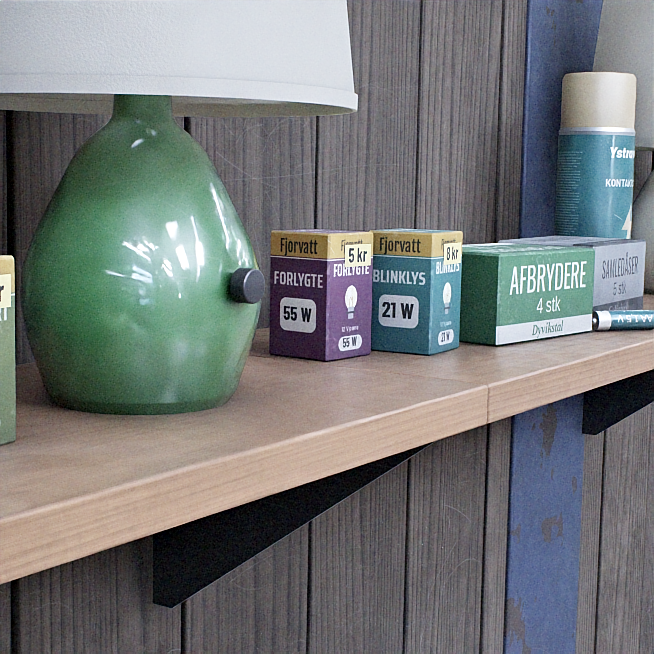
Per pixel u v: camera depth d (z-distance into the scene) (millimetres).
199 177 576
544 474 1321
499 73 1183
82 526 428
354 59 974
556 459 1344
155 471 463
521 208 1231
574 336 882
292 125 913
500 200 1197
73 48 496
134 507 448
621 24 1171
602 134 1085
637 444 1557
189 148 580
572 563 1404
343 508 1014
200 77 501
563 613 1395
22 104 660
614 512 1511
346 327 750
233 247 576
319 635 1000
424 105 1068
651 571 1643
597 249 955
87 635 781
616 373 822
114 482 446
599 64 1202
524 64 1216
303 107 658
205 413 576
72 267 553
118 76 493
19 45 501
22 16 501
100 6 495
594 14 1330
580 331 894
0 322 494
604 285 974
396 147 1035
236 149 863
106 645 796
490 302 819
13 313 501
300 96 527
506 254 817
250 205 881
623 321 912
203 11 502
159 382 562
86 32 495
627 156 1095
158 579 818
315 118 936
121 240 551
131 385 560
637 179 1483
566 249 880
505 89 1187
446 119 1101
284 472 523
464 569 1200
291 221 922
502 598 1274
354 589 1038
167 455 490
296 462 529
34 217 717
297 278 746
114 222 554
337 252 737
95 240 553
